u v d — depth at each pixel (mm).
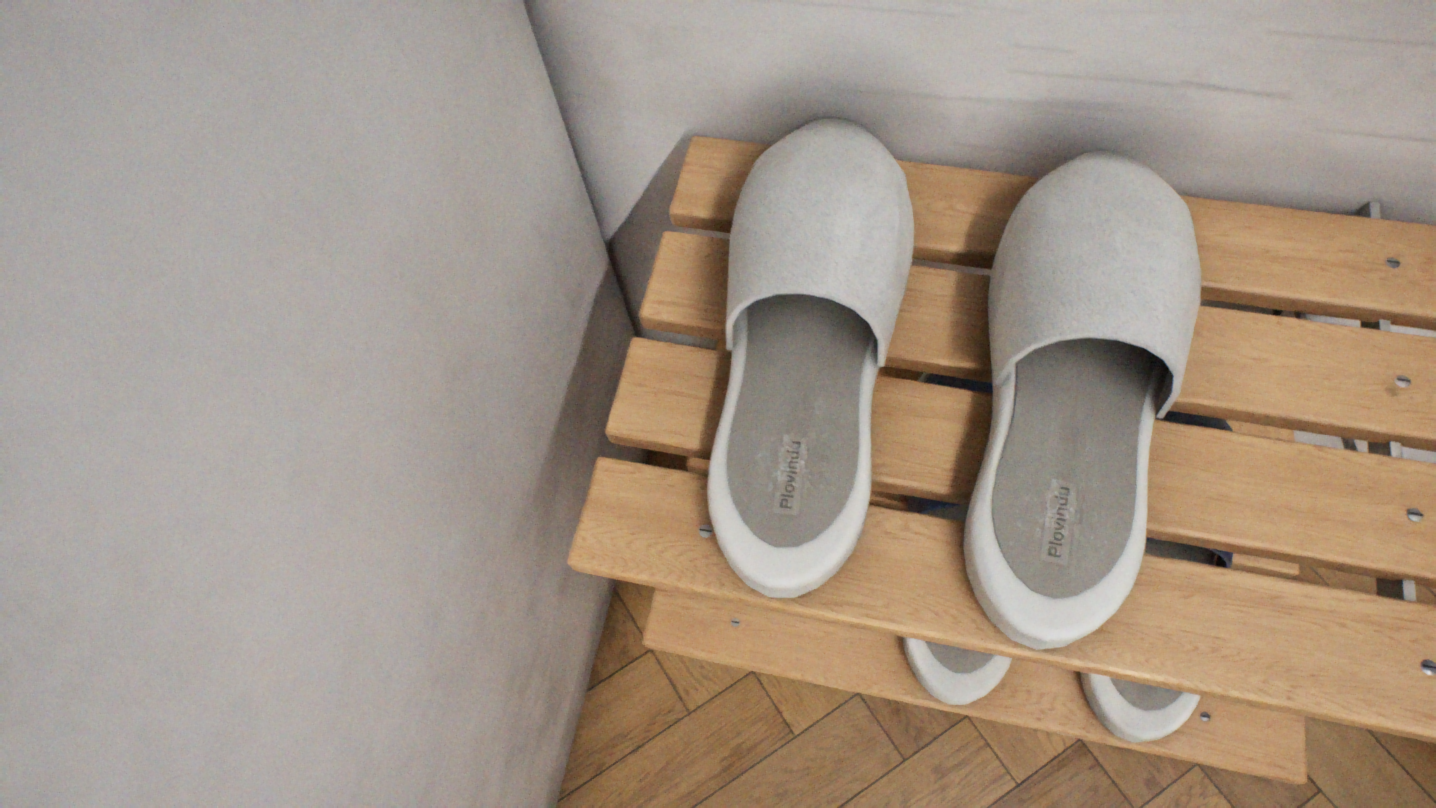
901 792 797
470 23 428
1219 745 612
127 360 264
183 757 316
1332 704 399
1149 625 418
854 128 494
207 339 294
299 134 321
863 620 429
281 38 304
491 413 529
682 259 520
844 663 653
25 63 220
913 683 644
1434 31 414
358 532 406
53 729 260
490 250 491
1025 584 402
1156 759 792
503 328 526
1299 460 445
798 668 654
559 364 630
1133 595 424
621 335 770
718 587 441
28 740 253
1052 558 405
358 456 395
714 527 429
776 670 655
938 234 514
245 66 290
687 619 675
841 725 824
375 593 430
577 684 818
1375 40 423
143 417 273
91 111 239
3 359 227
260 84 298
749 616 672
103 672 274
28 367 233
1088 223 425
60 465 248
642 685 852
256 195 305
